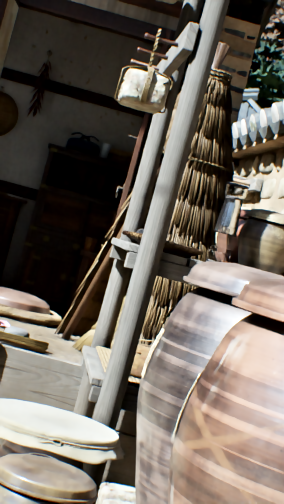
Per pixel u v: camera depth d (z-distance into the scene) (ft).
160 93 8.792
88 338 12.651
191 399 5.456
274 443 4.834
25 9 28.621
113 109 28.920
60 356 11.742
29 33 28.654
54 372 11.438
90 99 28.809
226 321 6.928
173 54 9.306
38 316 14.221
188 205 12.223
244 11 19.875
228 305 7.008
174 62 9.297
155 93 8.788
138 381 9.040
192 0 10.960
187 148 8.631
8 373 11.397
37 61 28.700
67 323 13.616
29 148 28.769
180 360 7.018
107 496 10.064
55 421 8.023
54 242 27.464
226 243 10.021
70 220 27.507
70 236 27.493
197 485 5.113
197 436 5.198
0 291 14.428
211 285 7.045
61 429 7.770
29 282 27.451
